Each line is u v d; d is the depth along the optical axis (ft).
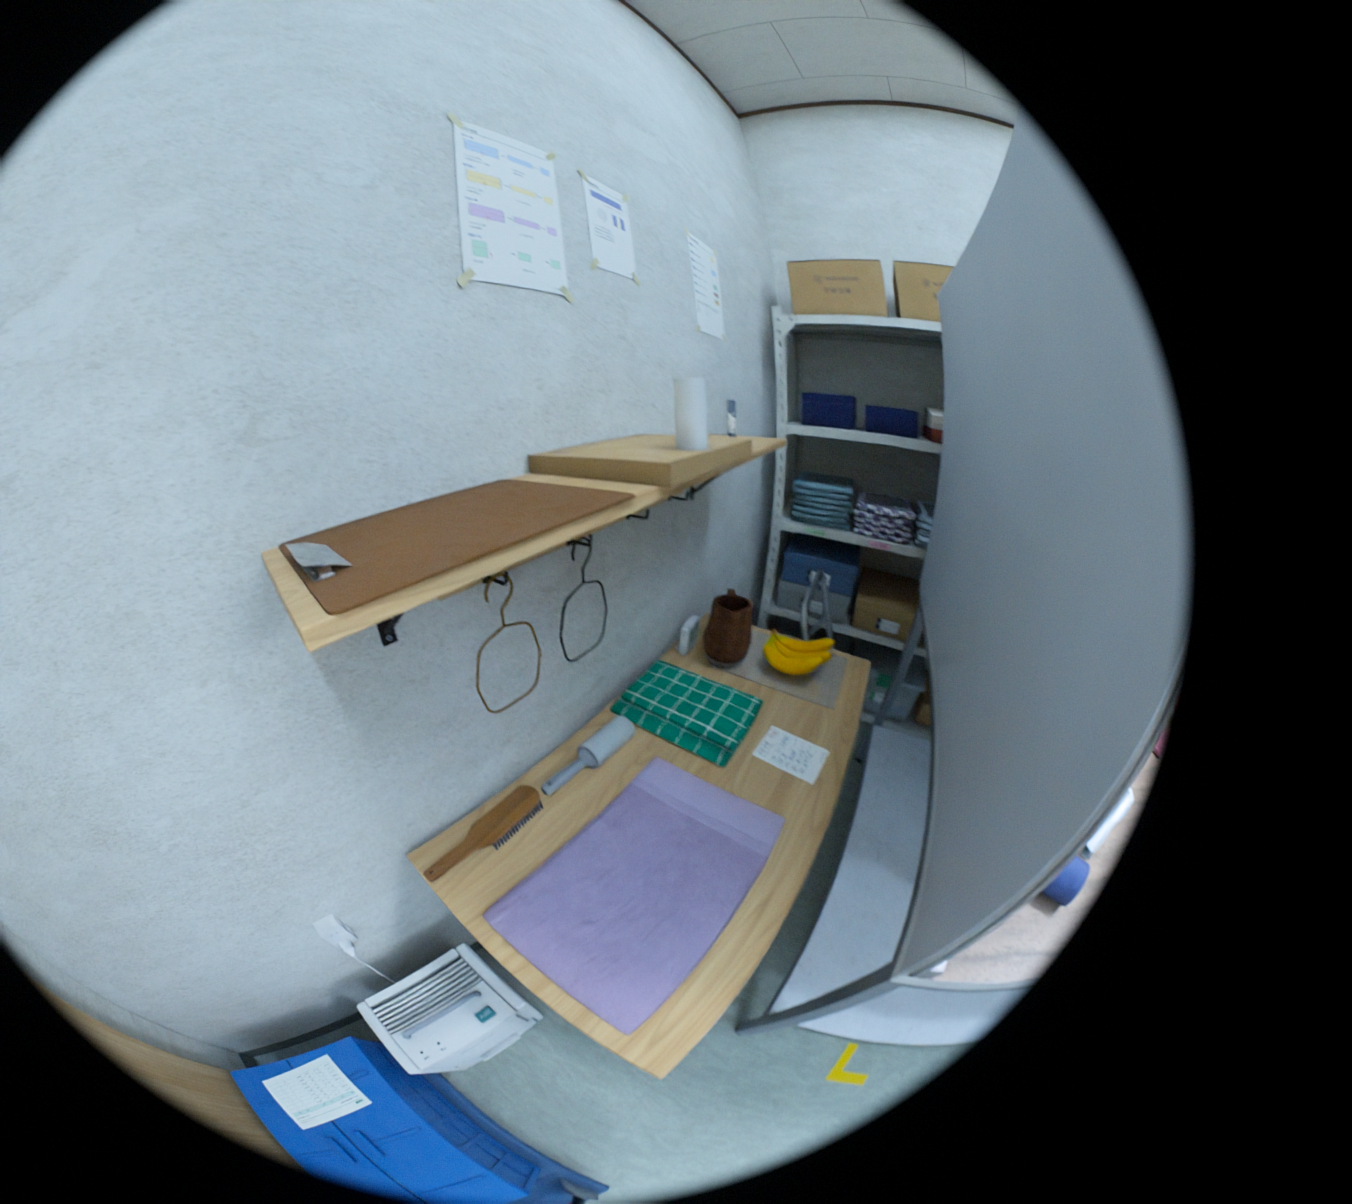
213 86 0.403
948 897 0.522
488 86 1.180
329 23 0.481
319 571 0.875
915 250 2.801
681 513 3.295
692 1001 0.887
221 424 1.020
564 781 2.186
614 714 2.833
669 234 2.505
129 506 0.842
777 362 4.125
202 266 0.799
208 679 1.109
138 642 0.906
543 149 1.548
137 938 0.634
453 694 1.946
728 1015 1.612
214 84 0.398
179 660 1.024
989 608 1.237
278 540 1.244
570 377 2.073
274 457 1.177
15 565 0.517
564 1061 1.468
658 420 2.773
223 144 0.615
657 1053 0.666
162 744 0.969
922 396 3.686
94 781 0.720
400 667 1.701
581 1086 1.173
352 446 1.371
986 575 1.353
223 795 1.151
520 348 1.802
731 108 3.271
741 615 2.904
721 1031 1.463
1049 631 0.587
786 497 5.920
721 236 3.186
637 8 1.443
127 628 0.874
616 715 2.820
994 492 1.313
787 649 3.013
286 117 0.714
